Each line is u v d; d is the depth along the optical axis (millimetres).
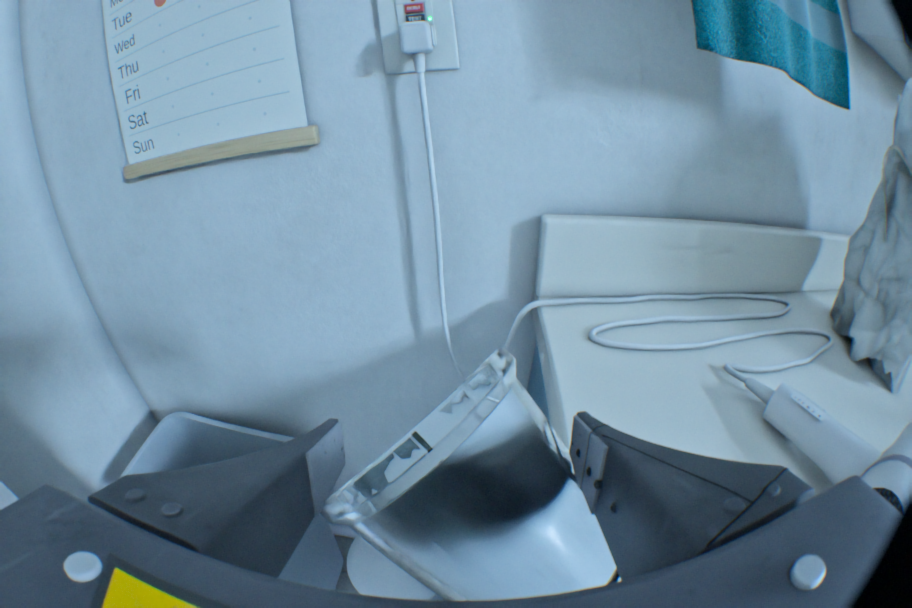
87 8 328
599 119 290
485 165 343
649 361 259
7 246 430
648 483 50
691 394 213
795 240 237
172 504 55
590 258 337
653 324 299
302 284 464
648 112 269
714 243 284
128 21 328
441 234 389
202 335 565
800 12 87
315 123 361
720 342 244
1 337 411
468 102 318
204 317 542
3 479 350
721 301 298
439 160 352
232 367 584
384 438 582
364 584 520
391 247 411
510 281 396
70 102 409
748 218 273
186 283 516
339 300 462
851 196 175
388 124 346
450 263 403
